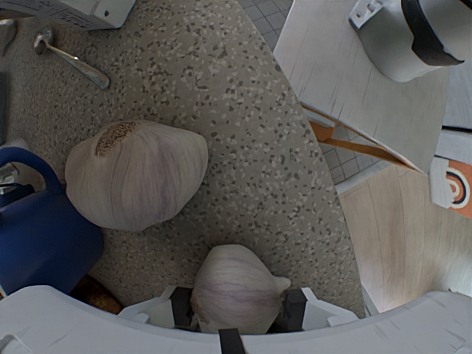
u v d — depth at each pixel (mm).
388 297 1333
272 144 101
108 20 65
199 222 116
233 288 72
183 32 84
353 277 127
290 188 108
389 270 1224
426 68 163
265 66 90
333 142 745
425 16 87
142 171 54
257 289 75
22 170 91
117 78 91
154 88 94
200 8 79
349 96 251
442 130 717
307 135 99
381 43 187
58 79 88
